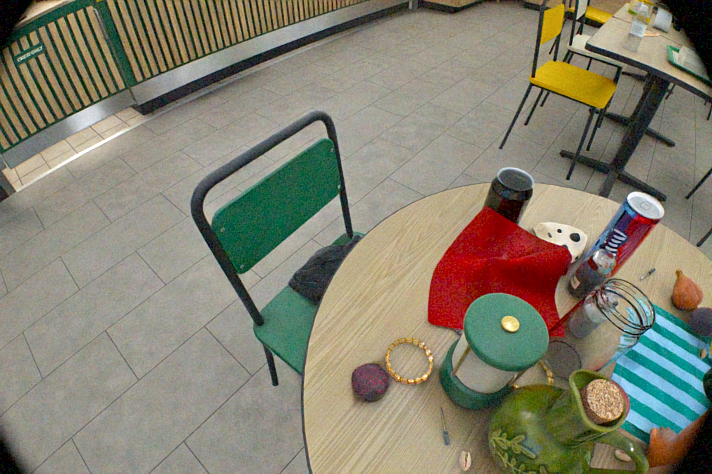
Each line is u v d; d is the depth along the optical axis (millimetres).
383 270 560
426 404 422
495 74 2812
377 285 541
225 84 2774
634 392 413
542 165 1963
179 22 2291
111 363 1226
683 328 467
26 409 1089
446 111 2384
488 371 343
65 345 1270
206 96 2644
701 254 562
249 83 2768
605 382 259
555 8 1593
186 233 1662
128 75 2217
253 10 2654
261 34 2848
